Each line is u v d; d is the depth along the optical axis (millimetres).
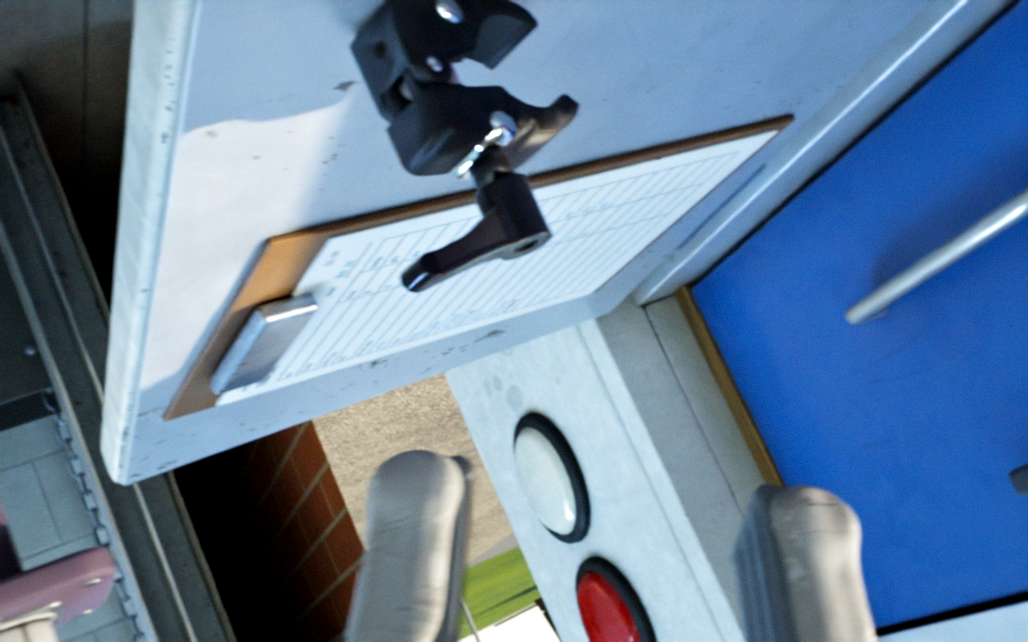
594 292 924
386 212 581
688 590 1025
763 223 949
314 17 397
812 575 161
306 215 547
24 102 1855
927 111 753
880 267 828
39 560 2865
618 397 1029
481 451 1323
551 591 1273
